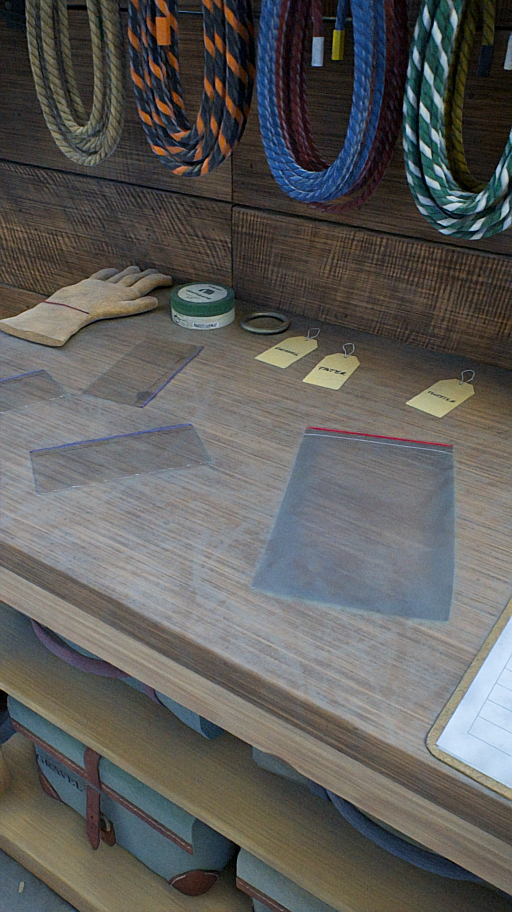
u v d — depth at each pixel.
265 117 0.726
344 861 0.761
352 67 0.842
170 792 0.823
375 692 0.503
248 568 0.604
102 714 0.906
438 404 0.828
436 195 0.663
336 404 0.828
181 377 0.878
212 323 0.985
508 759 0.457
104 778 0.979
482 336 0.904
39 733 1.038
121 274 1.101
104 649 0.658
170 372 0.888
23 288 1.354
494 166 0.807
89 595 0.593
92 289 1.040
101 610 0.593
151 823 0.957
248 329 0.980
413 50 0.633
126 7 0.963
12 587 0.701
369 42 0.645
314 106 0.887
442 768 0.456
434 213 0.678
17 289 1.354
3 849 1.174
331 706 0.493
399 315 0.953
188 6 0.915
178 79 0.811
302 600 0.574
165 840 0.989
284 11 0.709
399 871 0.753
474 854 0.503
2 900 1.145
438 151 0.652
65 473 0.712
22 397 0.834
